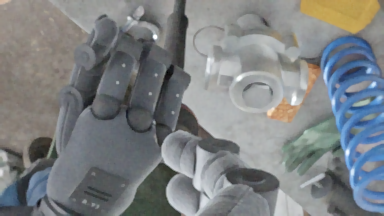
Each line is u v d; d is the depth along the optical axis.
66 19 1.770
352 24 0.632
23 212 0.345
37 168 0.615
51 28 1.800
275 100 0.546
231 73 0.543
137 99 0.309
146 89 0.312
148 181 1.845
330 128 0.755
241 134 0.801
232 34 0.539
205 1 0.625
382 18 0.627
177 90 0.331
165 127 0.320
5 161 2.237
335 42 0.652
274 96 0.541
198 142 0.160
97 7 0.636
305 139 0.788
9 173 2.242
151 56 0.321
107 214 0.345
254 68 0.524
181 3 0.535
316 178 0.828
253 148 0.825
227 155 0.149
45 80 1.991
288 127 0.785
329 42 0.662
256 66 0.526
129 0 0.627
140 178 0.331
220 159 0.148
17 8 1.736
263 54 0.544
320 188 0.848
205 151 0.153
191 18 0.645
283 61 0.576
